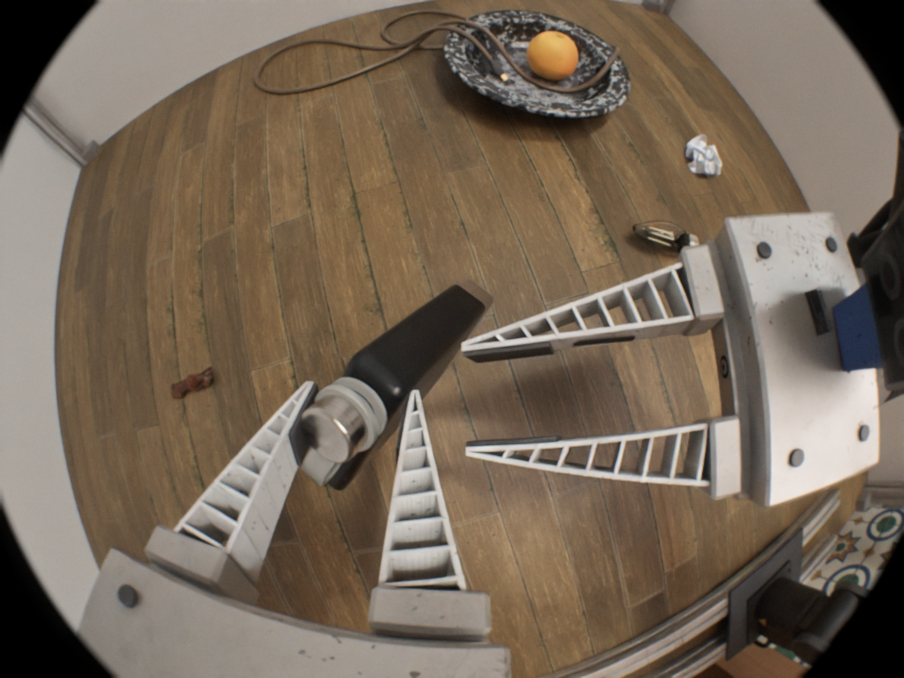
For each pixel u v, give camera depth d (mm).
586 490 305
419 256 344
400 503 101
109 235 347
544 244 350
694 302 109
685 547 291
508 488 305
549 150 374
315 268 340
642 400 322
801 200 387
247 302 332
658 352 331
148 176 366
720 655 227
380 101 384
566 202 360
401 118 379
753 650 275
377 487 302
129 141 384
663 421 318
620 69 353
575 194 363
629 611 276
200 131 380
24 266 246
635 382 325
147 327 324
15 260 222
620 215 360
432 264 343
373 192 357
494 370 325
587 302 127
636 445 313
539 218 355
